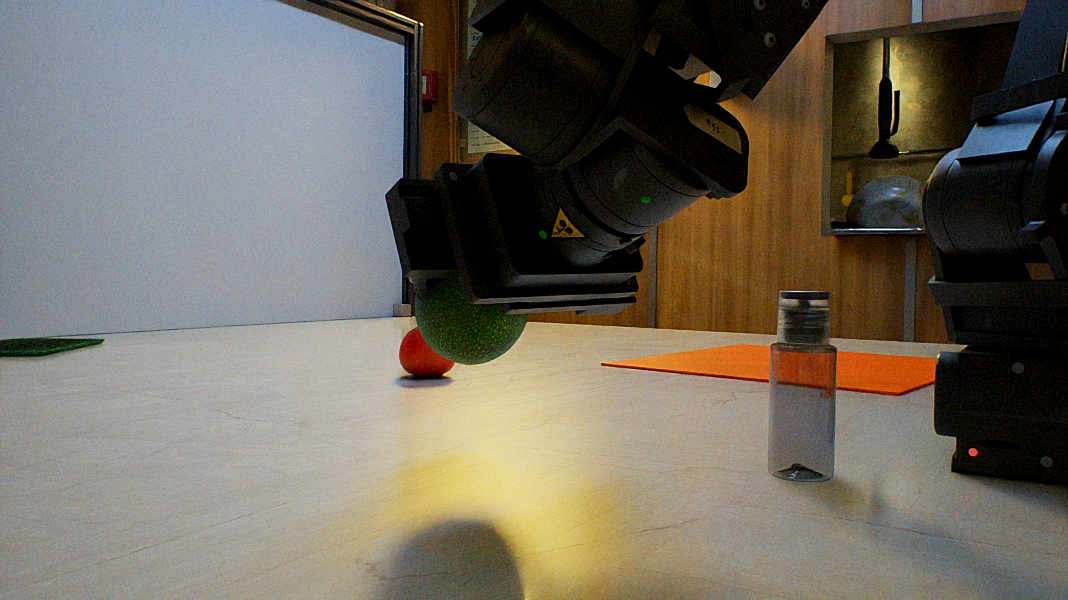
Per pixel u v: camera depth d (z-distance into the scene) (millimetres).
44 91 1213
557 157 338
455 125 2389
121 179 1316
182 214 1409
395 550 325
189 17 1411
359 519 365
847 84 4628
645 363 964
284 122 1588
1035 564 320
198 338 1240
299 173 1623
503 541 338
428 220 405
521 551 326
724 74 327
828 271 1899
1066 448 438
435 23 2489
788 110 1942
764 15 340
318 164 1664
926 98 4418
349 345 1165
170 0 1380
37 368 865
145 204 1352
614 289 436
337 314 1718
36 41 1202
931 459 499
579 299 439
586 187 359
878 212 2163
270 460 472
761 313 1982
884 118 2214
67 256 1248
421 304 454
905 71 4471
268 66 1553
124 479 426
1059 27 467
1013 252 452
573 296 420
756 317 1989
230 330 1399
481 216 394
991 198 447
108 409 629
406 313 1856
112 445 505
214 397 693
